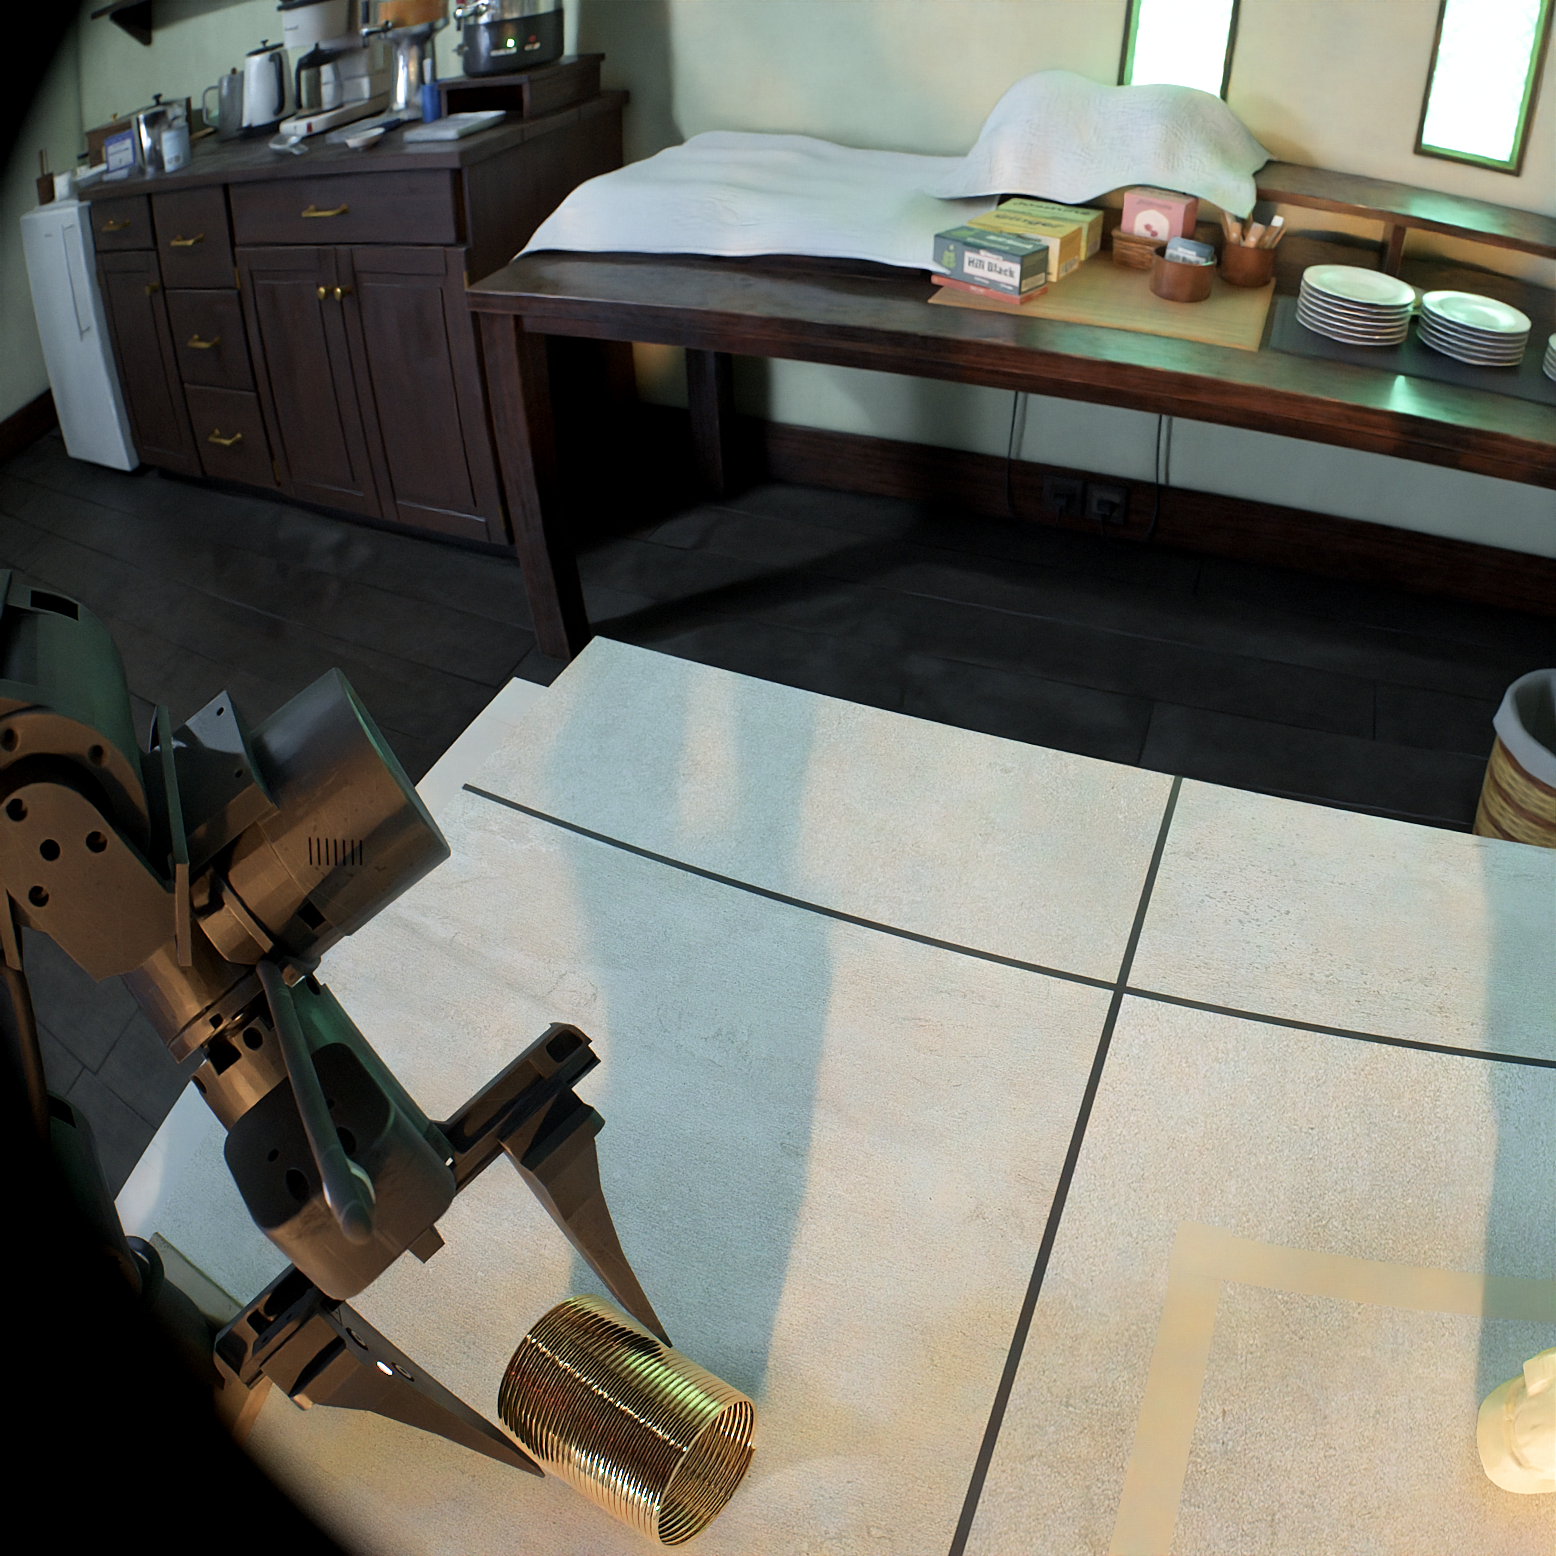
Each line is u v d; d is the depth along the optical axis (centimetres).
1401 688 206.9
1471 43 180.0
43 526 184.1
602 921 45.1
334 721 22.3
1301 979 48.7
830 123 196.6
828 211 155.0
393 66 169.9
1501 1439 29.3
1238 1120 42.2
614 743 54.6
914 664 195.3
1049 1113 41.5
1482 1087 44.4
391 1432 23.2
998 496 236.1
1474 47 180.3
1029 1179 38.8
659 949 44.6
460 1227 31.2
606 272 148.8
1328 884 53.7
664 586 204.1
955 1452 29.1
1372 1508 28.6
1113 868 52.9
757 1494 26.1
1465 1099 43.9
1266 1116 42.5
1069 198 168.9
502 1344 27.9
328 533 202.3
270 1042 19.6
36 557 173.5
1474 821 179.5
